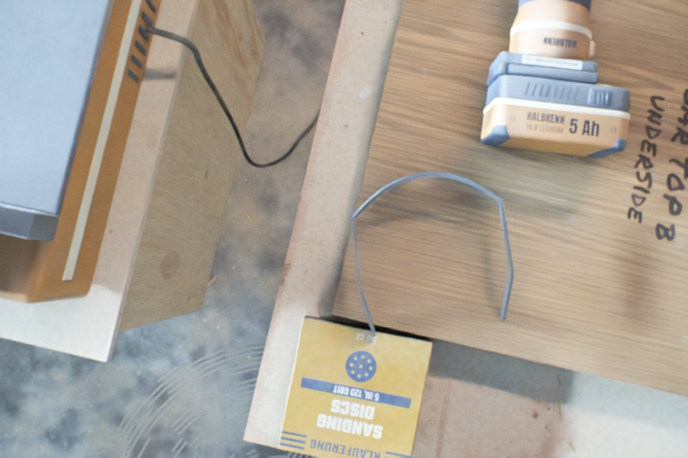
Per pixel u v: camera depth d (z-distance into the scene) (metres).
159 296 1.113
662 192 0.775
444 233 0.774
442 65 0.784
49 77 0.685
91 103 0.716
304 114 1.613
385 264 0.773
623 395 0.807
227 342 1.586
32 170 0.680
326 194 0.821
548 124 0.701
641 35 0.784
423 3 0.788
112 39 0.731
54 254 0.710
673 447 0.803
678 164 0.776
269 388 0.810
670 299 0.769
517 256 0.772
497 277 0.771
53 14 0.688
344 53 0.830
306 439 0.765
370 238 0.774
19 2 0.689
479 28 0.786
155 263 1.047
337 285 0.816
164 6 0.873
